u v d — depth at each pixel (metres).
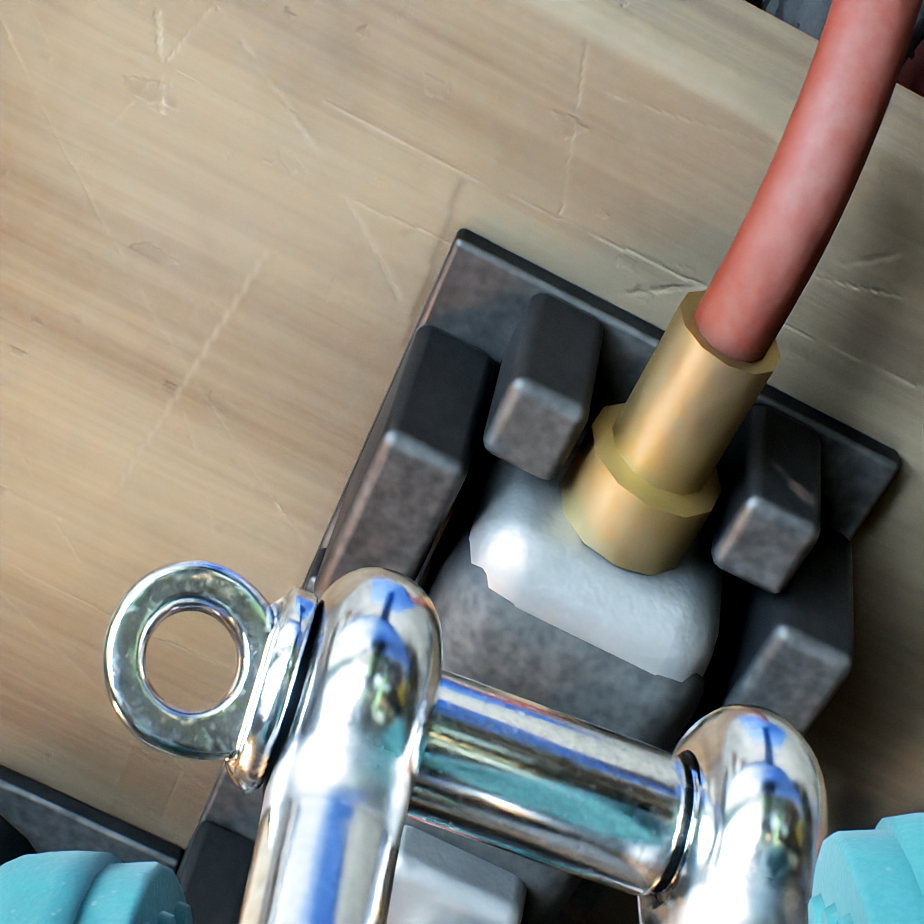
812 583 0.222
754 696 0.220
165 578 0.118
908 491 0.234
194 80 0.219
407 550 0.217
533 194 0.219
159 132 0.224
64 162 0.229
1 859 0.296
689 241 0.219
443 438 0.211
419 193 0.222
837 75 0.187
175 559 0.265
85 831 0.298
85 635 0.278
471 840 0.235
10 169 0.231
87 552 0.267
